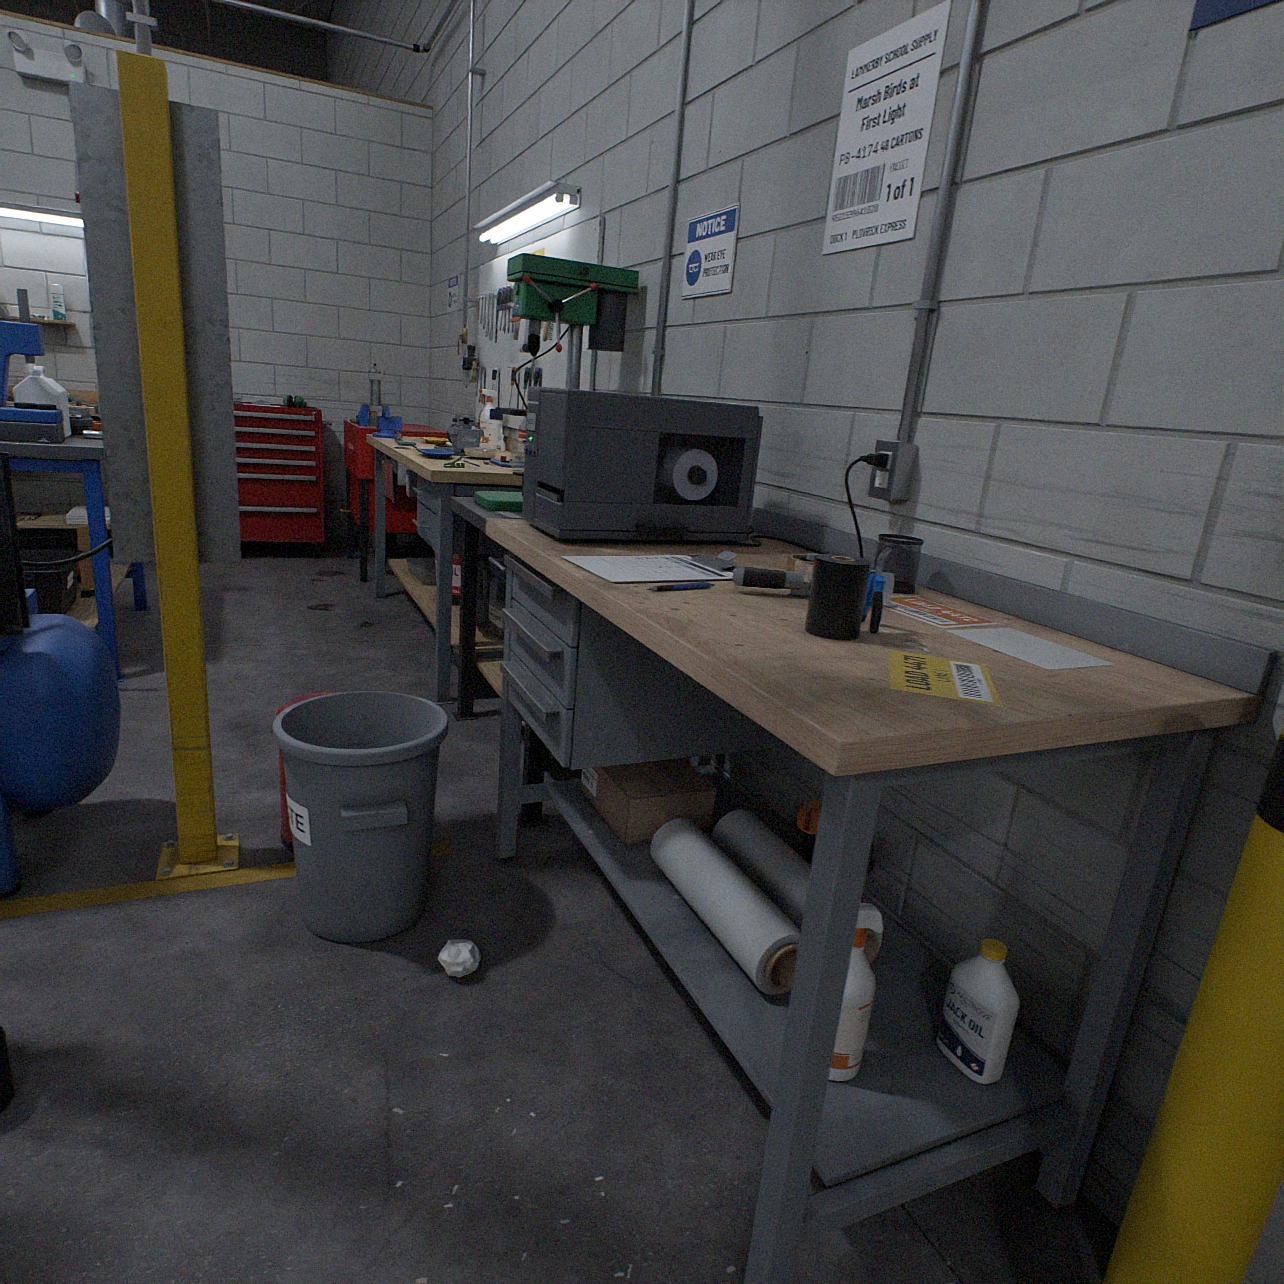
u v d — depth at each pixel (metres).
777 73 2.038
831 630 1.186
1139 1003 1.290
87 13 6.183
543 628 1.808
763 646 1.125
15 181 4.767
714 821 2.091
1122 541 1.283
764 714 0.941
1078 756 1.039
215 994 1.673
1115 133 1.265
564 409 1.672
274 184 5.269
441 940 1.895
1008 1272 1.259
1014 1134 1.257
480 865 2.205
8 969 1.691
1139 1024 1.292
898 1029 1.430
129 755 2.640
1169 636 1.201
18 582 1.826
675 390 2.590
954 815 1.620
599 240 3.032
